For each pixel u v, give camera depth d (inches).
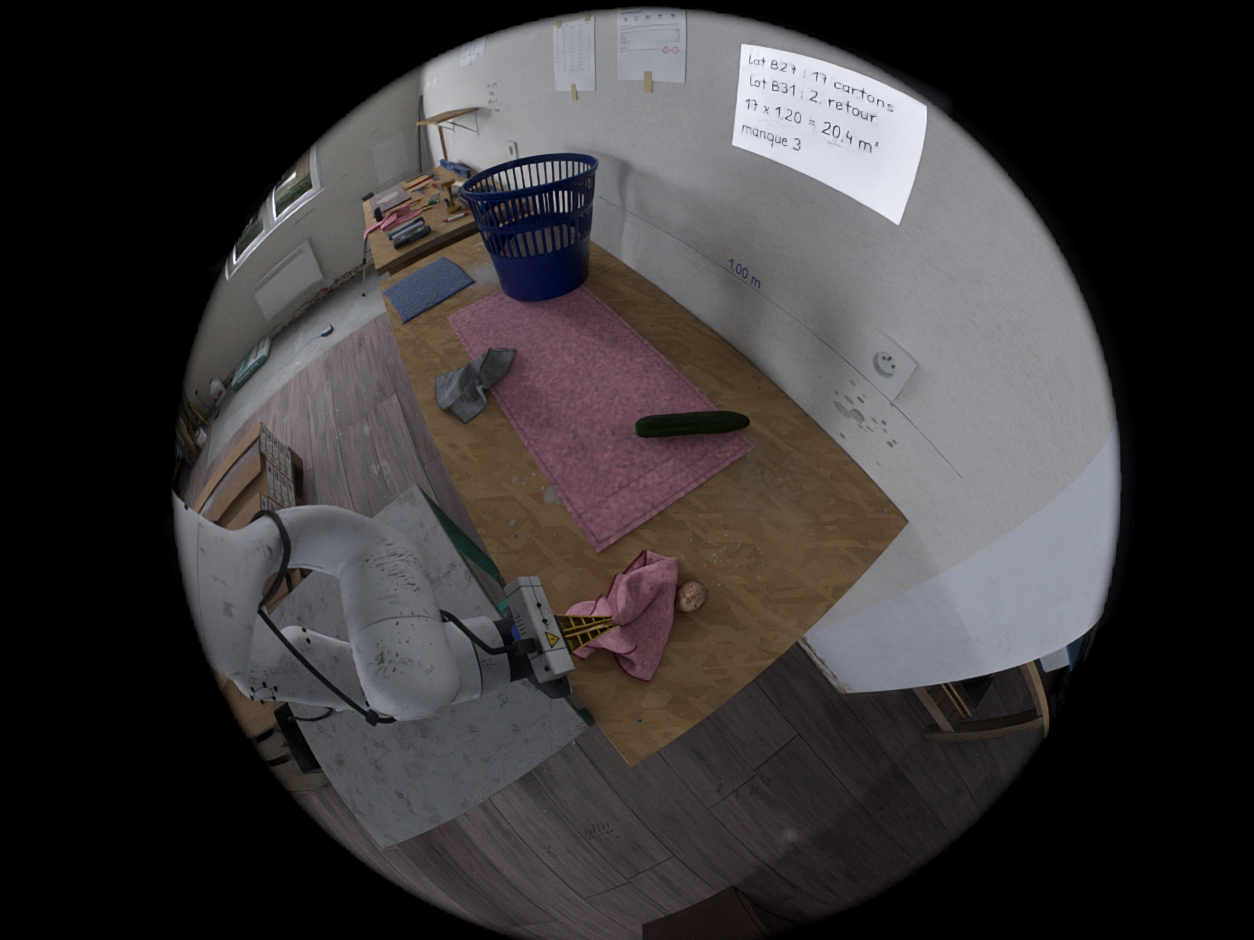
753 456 26.57
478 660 11.87
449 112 42.36
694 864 35.79
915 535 24.37
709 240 26.29
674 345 31.44
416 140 74.84
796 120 14.02
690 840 37.94
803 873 33.10
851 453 26.56
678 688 19.73
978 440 16.68
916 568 25.58
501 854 35.15
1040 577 14.88
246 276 60.63
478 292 35.50
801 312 23.53
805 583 22.48
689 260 29.55
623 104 22.10
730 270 26.57
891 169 12.13
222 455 65.48
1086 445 9.55
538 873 34.00
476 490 25.11
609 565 22.98
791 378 27.95
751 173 19.28
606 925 28.45
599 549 23.24
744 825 38.81
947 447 18.91
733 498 25.09
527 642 11.93
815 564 23.03
